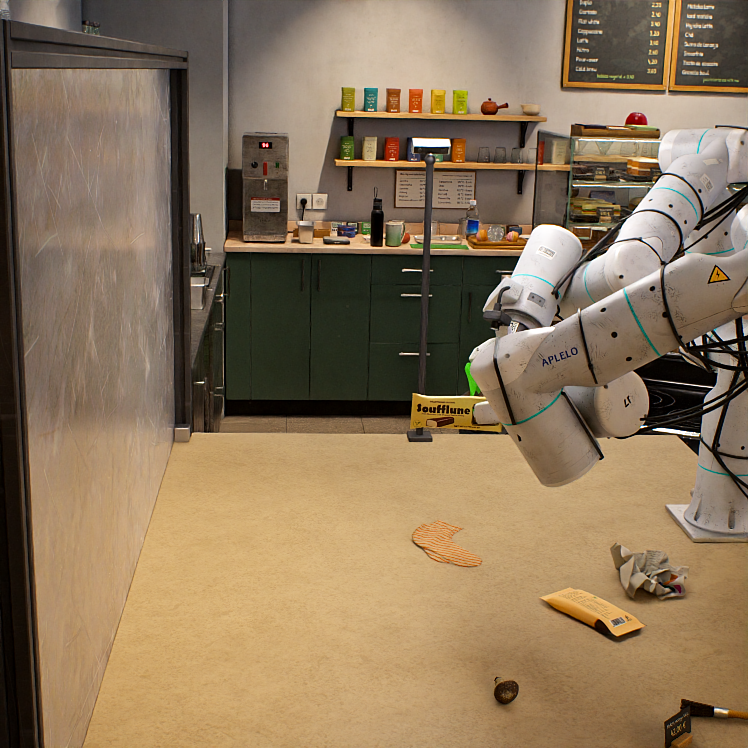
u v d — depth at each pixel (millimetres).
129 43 1720
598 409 1640
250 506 2492
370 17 6378
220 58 5800
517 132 6590
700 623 2007
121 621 1960
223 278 6091
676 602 2086
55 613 1404
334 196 6607
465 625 1980
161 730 1640
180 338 2889
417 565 2217
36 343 1286
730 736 1661
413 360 6277
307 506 2501
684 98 6608
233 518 2423
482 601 2072
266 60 6395
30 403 1258
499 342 1650
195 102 5844
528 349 1592
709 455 2383
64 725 1464
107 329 1802
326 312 6179
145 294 2289
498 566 2222
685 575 2135
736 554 2305
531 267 2076
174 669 1809
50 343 1363
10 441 1025
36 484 1292
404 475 2710
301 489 2602
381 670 1824
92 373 1665
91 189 1640
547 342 1589
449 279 6181
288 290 6135
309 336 6204
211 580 2128
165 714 1681
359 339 6228
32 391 1268
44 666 1339
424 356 2923
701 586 2155
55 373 1395
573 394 1685
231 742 1616
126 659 1835
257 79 6417
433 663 1849
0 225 978
